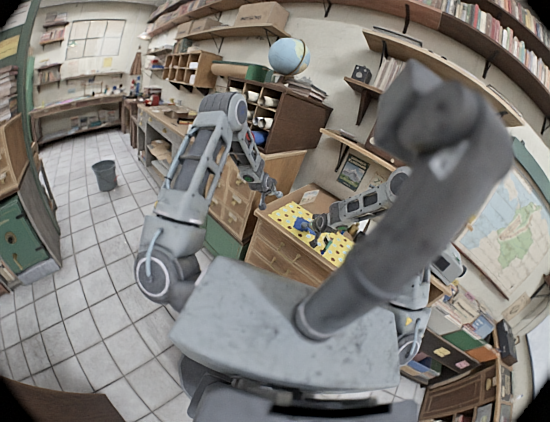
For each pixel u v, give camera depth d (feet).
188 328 0.526
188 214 0.900
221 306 0.647
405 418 0.172
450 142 0.225
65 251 2.917
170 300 0.760
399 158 0.494
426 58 1.717
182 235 0.837
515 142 1.223
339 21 2.690
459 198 0.226
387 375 0.488
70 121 6.843
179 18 4.746
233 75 4.344
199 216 0.977
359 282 0.409
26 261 1.408
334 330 0.537
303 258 2.784
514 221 1.592
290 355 0.548
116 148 7.996
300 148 3.658
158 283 0.754
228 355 0.492
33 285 1.558
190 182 0.976
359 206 1.534
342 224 1.787
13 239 1.036
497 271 1.955
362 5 2.097
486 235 2.168
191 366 2.057
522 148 1.117
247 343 0.552
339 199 4.333
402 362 0.695
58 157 5.412
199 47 5.465
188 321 0.548
